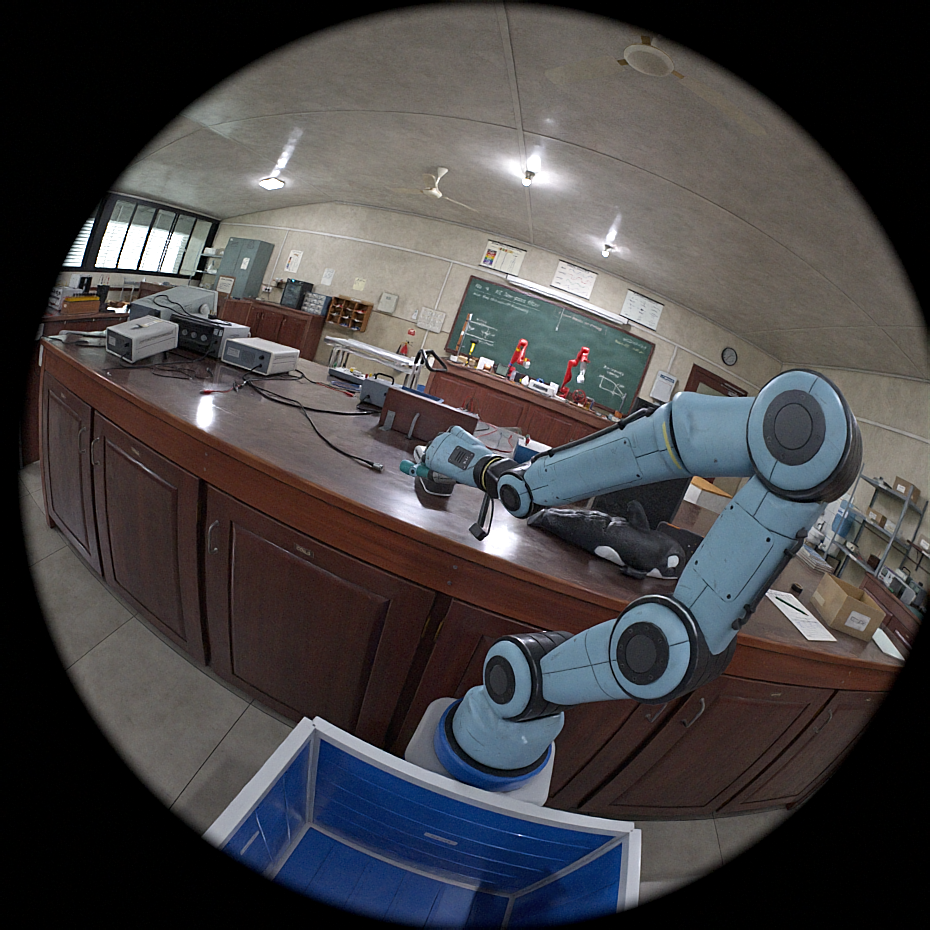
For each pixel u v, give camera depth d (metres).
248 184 4.819
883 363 2.913
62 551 1.062
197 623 0.973
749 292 3.846
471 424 1.310
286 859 0.490
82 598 0.965
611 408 6.491
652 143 1.990
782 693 0.788
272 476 0.804
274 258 6.570
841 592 0.929
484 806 0.465
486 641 0.835
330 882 0.478
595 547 0.919
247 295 6.459
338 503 0.794
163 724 0.786
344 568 0.835
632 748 0.900
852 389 3.794
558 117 2.102
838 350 3.635
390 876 0.552
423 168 3.879
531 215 4.630
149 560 0.950
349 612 0.860
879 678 0.745
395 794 0.502
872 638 0.902
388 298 6.451
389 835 0.558
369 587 0.837
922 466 2.284
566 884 0.450
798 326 3.861
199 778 0.694
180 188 4.240
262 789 0.353
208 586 0.922
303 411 1.203
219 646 0.979
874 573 2.386
